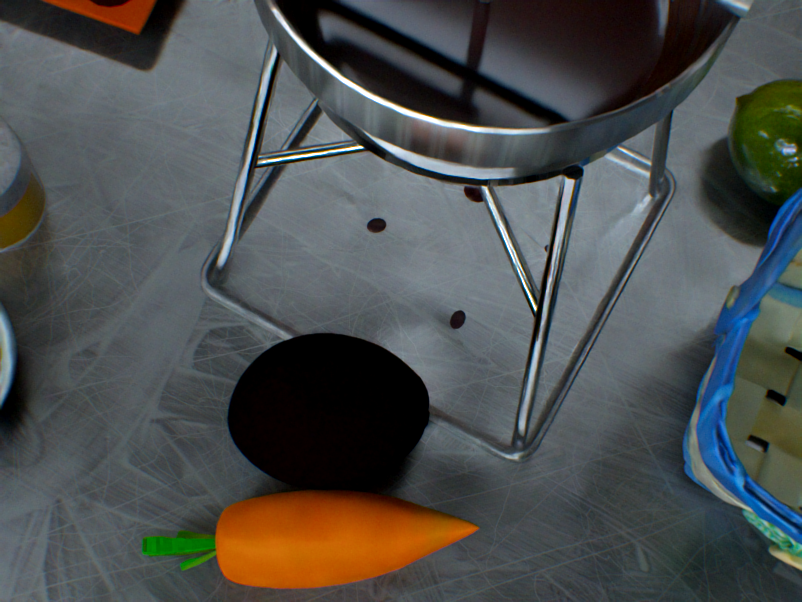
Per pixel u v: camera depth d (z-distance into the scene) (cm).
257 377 48.1
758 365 54.2
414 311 54.8
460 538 49.0
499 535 52.1
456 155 31.7
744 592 51.7
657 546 52.2
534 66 36.4
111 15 57.5
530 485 52.8
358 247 55.7
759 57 60.4
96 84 58.4
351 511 48.0
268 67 38.7
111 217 56.1
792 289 53.8
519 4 37.0
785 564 52.2
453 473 52.9
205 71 58.8
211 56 59.1
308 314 54.6
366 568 48.0
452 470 52.9
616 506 52.7
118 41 59.2
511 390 53.8
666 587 51.7
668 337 55.4
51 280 55.0
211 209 56.5
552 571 51.7
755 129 53.8
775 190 54.5
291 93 58.7
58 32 59.2
